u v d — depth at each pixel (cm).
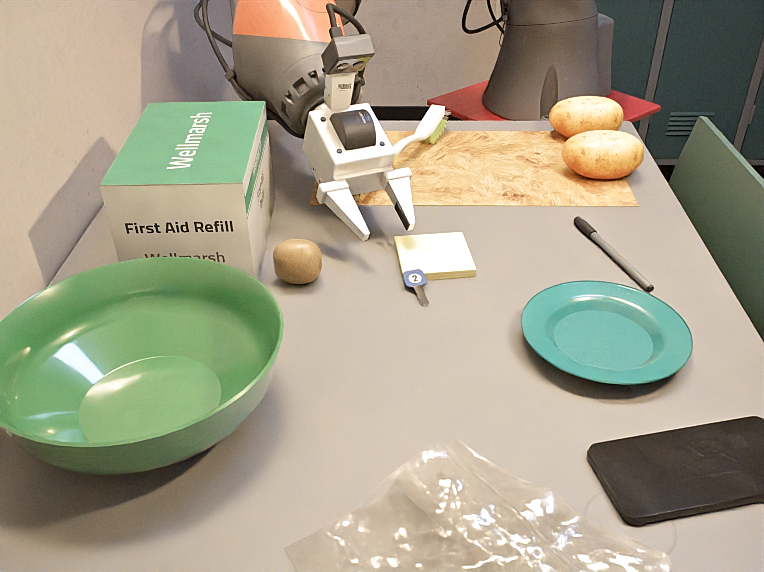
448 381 65.8
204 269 68.3
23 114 74.3
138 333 68.5
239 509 54.9
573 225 87.3
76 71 86.0
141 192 70.0
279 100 86.1
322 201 80.7
